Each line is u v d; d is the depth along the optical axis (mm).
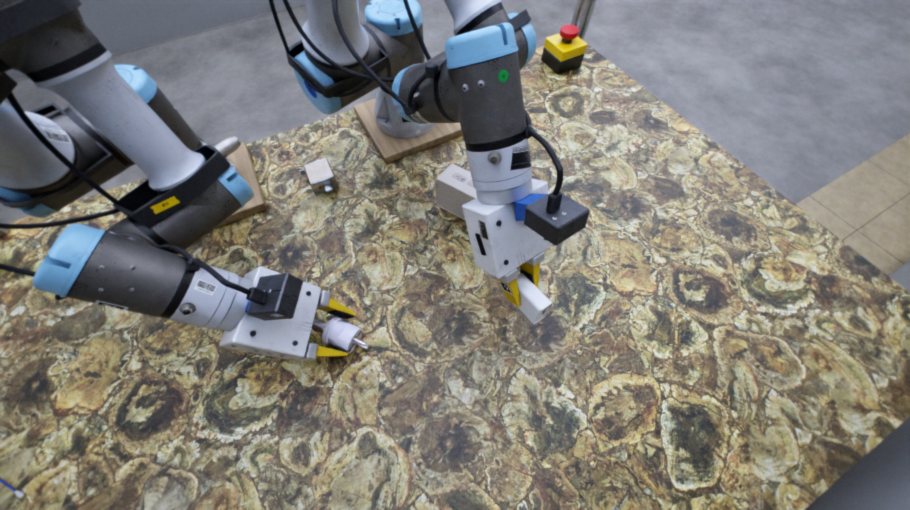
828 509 490
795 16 2376
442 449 437
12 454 438
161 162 370
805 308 527
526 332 512
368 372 485
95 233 308
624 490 415
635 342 503
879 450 536
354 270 565
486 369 486
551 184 653
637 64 2115
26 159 372
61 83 297
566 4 2480
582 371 483
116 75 328
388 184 656
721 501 409
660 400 464
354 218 617
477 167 346
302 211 626
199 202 405
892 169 1674
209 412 461
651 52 2177
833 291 540
